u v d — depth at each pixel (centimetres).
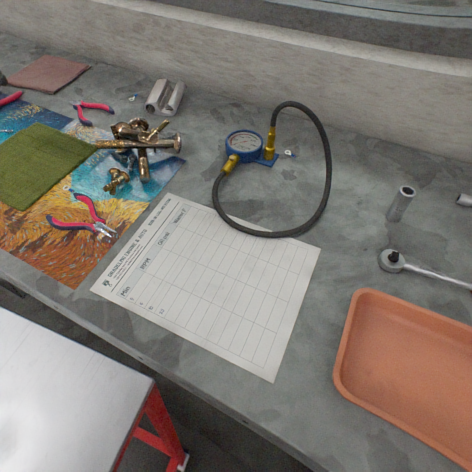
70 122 79.1
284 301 50.2
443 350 45.3
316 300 50.3
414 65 63.2
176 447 86.2
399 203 56.2
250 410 41.5
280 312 49.1
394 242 56.6
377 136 73.9
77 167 69.7
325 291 51.2
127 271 53.9
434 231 57.9
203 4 80.0
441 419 40.7
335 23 69.5
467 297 50.4
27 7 99.1
